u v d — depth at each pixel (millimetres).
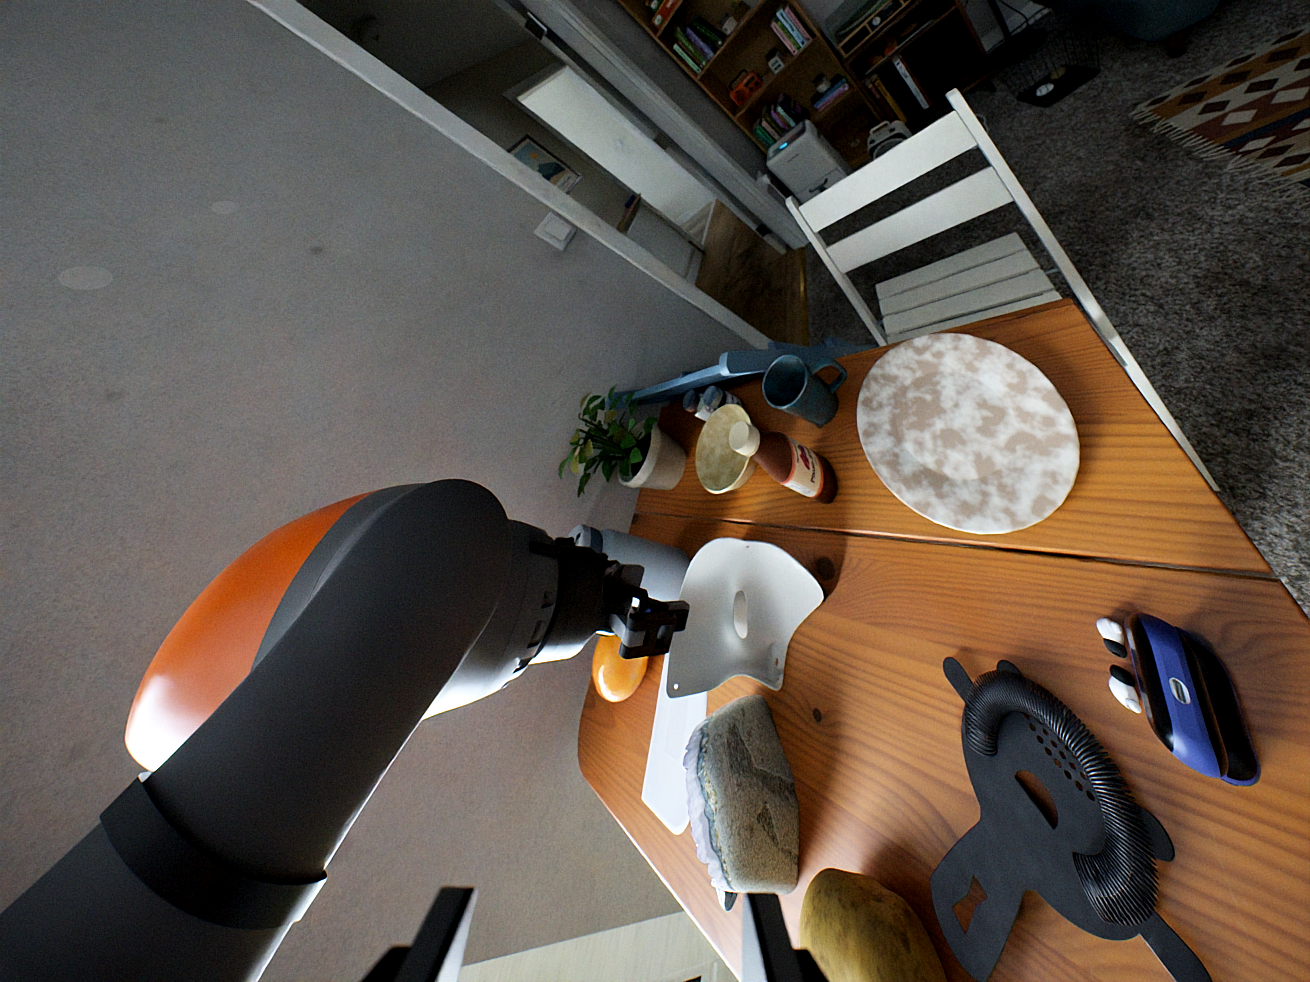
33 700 312
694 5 1889
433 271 675
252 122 592
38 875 287
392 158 716
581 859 478
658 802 384
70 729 317
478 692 230
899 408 427
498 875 430
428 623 180
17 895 280
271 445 459
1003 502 308
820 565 399
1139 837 190
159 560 377
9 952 98
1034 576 280
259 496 436
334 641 157
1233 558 225
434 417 580
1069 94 1306
